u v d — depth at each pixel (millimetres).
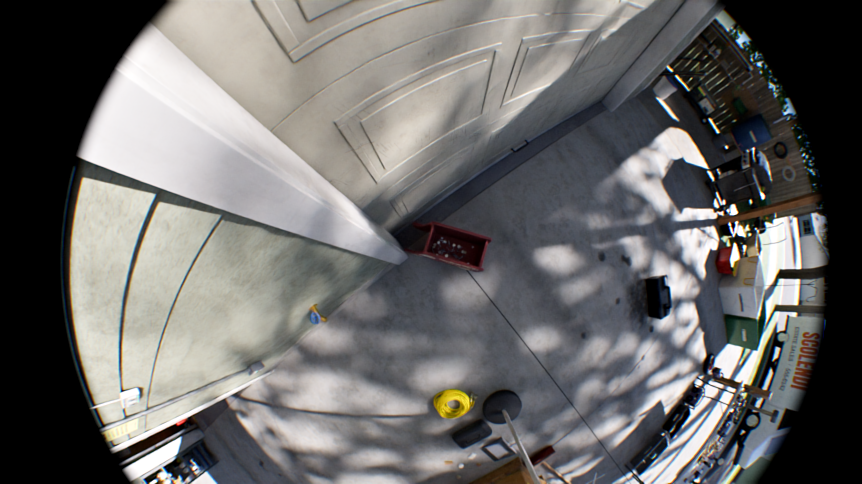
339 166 541
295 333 1054
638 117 1617
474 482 1308
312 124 356
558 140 1556
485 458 1353
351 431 1366
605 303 1455
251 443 1307
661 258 1487
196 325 292
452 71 458
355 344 1426
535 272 1471
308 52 204
